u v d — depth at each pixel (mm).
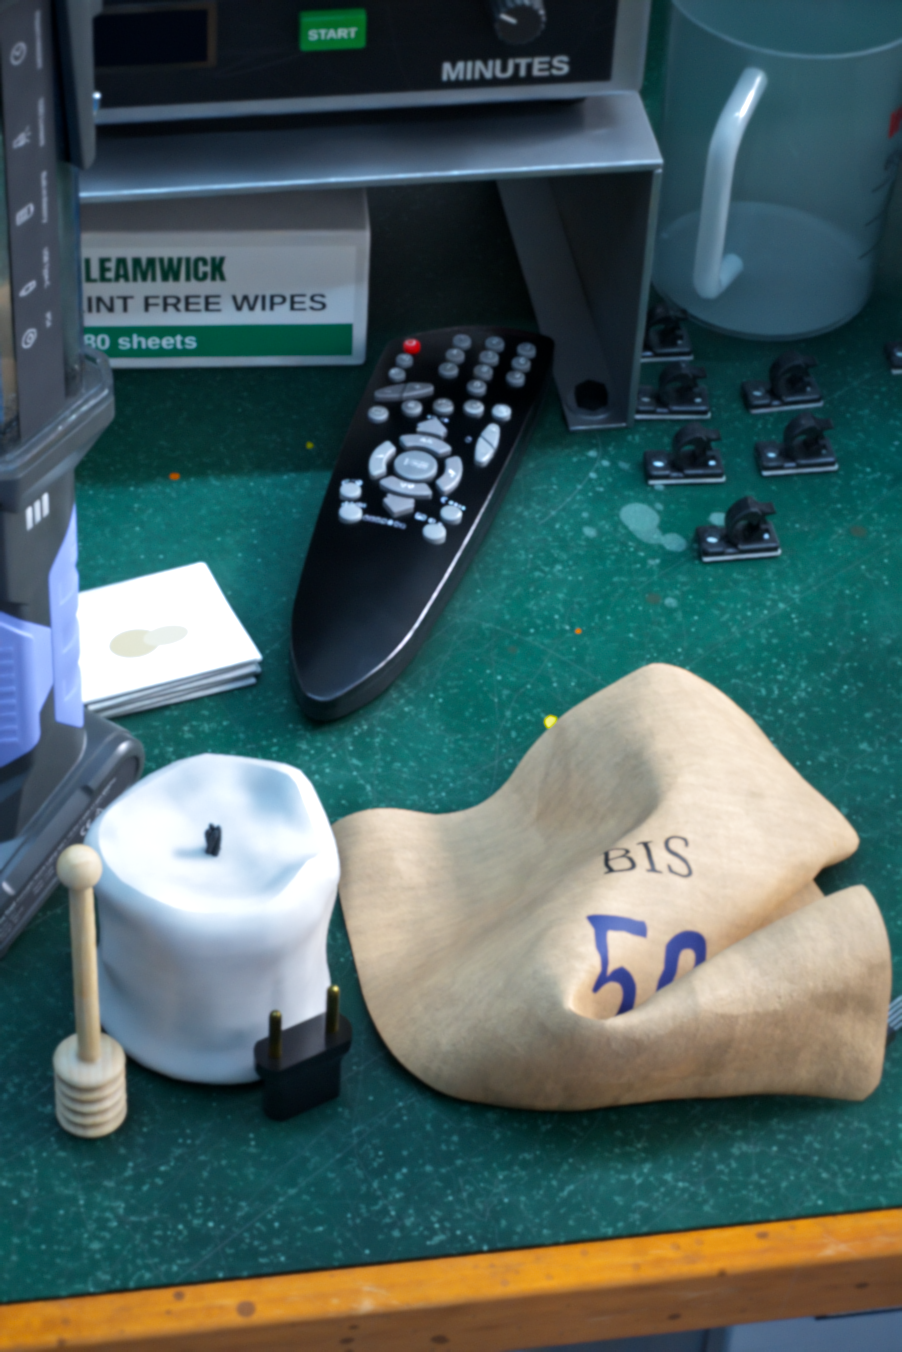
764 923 1057
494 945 1003
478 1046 986
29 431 934
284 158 1141
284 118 1158
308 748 1107
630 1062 973
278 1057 979
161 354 1238
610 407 1235
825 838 1060
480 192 1333
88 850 920
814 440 1218
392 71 1134
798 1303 983
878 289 1300
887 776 1111
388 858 1065
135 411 1226
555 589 1168
